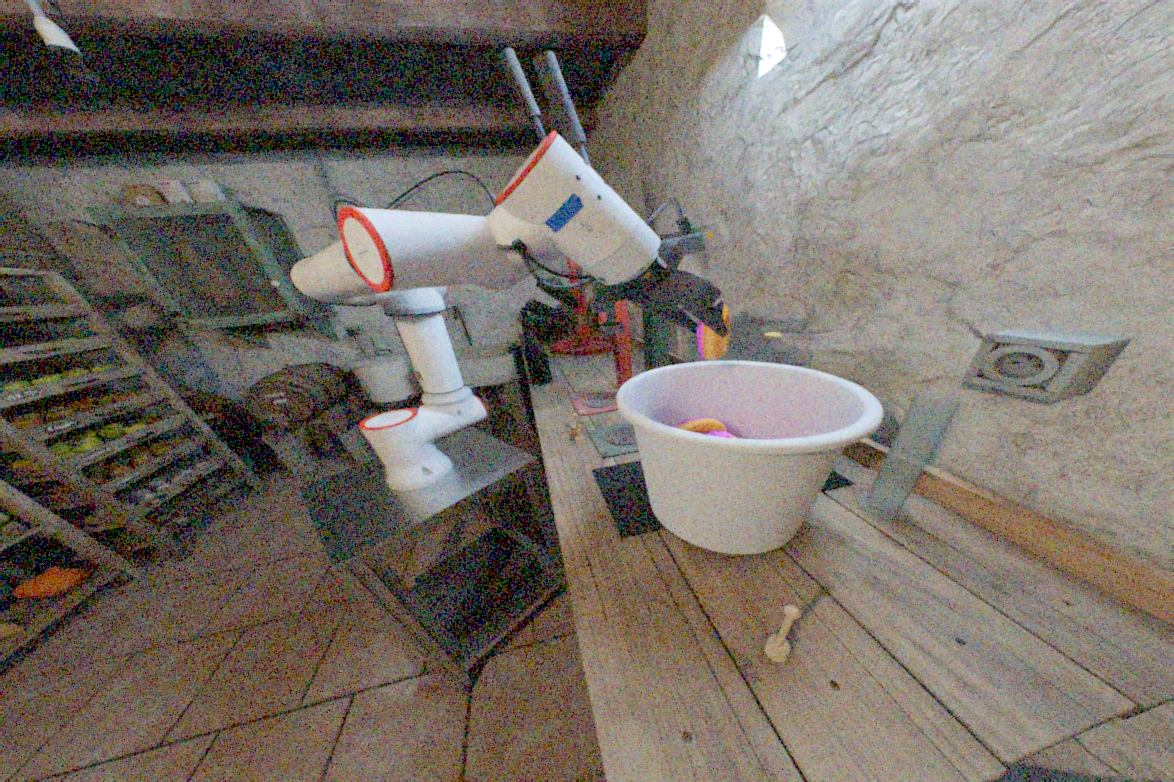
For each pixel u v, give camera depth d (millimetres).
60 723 921
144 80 1101
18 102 1137
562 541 499
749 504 365
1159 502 334
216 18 788
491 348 2409
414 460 744
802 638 344
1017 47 350
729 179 803
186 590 1321
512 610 994
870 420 314
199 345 2043
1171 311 304
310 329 2133
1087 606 350
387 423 704
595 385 1179
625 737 283
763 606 380
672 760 268
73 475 1209
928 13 407
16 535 1133
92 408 1341
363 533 633
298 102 1281
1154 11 279
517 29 908
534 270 359
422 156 1826
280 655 1045
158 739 867
